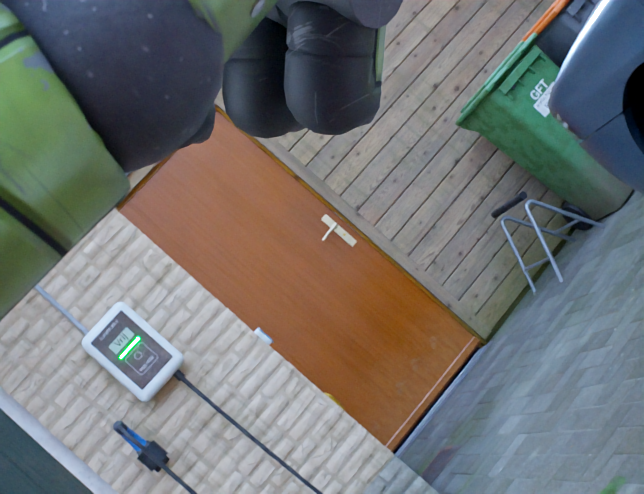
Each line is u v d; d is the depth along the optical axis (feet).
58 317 11.734
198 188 17.476
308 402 12.010
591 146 10.747
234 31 0.280
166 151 0.276
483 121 17.005
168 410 11.724
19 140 0.236
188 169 17.518
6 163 0.235
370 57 0.435
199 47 0.260
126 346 11.456
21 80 0.235
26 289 0.265
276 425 11.898
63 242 0.263
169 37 0.252
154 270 12.040
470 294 17.799
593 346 12.002
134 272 11.995
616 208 16.397
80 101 0.248
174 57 0.254
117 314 11.515
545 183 17.316
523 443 11.522
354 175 17.912
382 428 17.121
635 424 8.967
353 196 17.824
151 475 11.540
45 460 11.727
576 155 16.265
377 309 17.543
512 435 12.159
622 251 14.206
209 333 11.991
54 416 11.495
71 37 0.244
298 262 17.490
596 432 9.709
